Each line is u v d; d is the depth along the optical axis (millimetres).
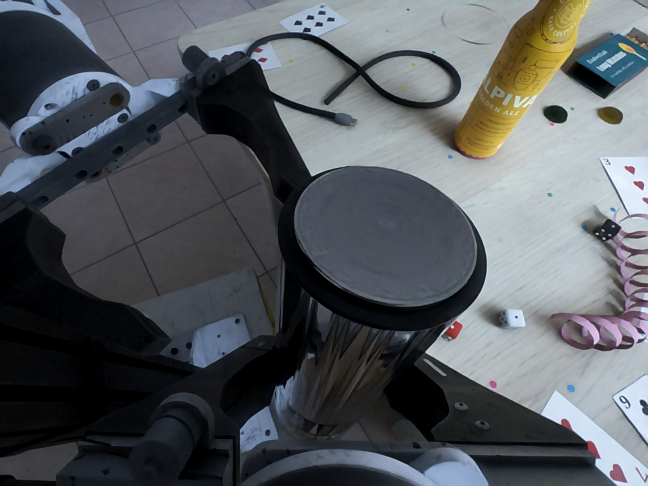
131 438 87
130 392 277
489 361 286
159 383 323
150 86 169
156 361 333
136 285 1064
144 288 1060
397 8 515
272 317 838
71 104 137
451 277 73
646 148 404
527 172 380
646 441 262
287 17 494
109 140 156
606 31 511
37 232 134
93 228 1147
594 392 278
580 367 287
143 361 318
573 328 302
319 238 75
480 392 113
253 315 564
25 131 129
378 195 87
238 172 1275
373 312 68
